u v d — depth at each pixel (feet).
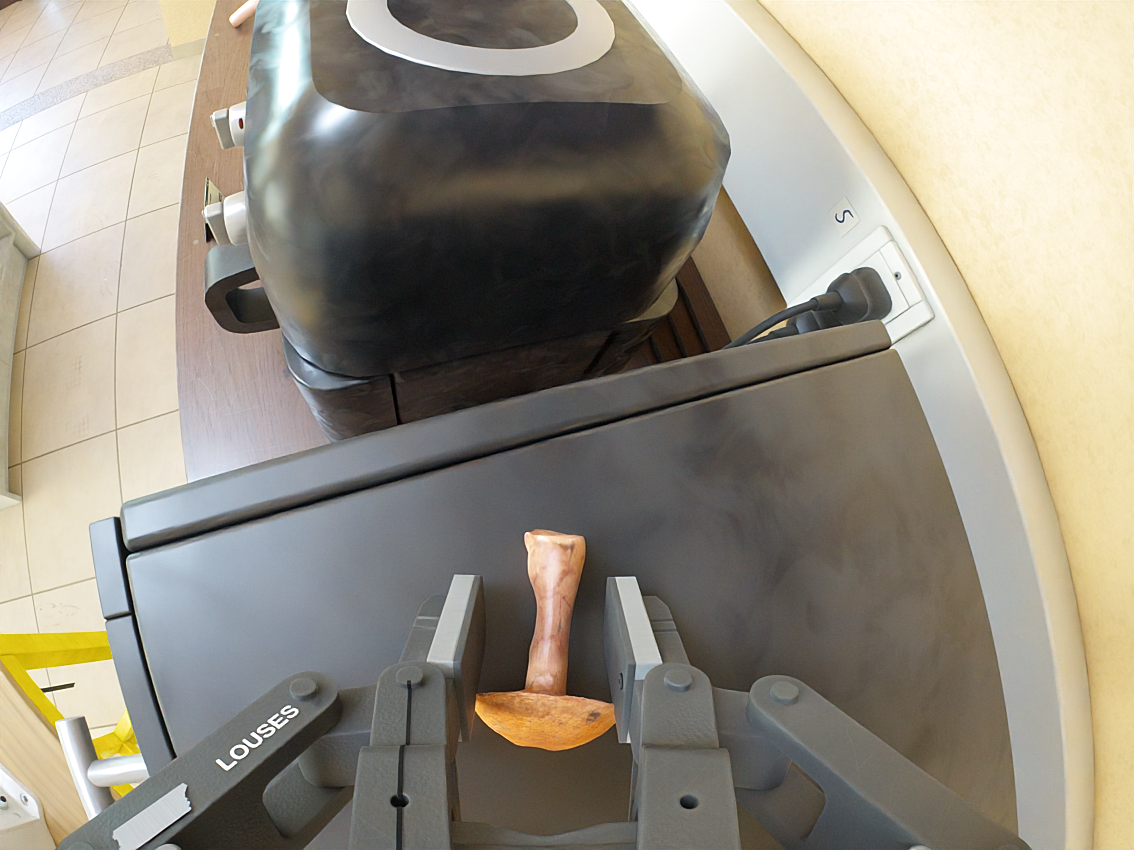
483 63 0.602
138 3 5.082
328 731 0.238
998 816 0.518
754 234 1.357
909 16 0.804
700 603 0.497
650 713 0.251
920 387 0.995
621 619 0.347
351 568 0.422
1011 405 0.883
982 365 0.882
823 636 0.523
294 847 0.204
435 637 0.317
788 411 0.597
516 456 0.492
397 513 0.448
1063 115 0.594
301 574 0.408
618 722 0.324
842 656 0.523
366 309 0.708
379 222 0.583
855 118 1.051
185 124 4.685
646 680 0.278
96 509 3.407
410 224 0.607
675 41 1.343
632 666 0.299
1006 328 0.899
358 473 0.448
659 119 0.677
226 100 1.617
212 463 1.268
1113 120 0.498
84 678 2.946
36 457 3.295
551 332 1.009
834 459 0.597
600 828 0.185
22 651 1.312
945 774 0.514
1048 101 0.611
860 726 0.227
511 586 0.456
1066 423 0.802
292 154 0.531
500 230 0.678
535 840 0.178
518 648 0.441
